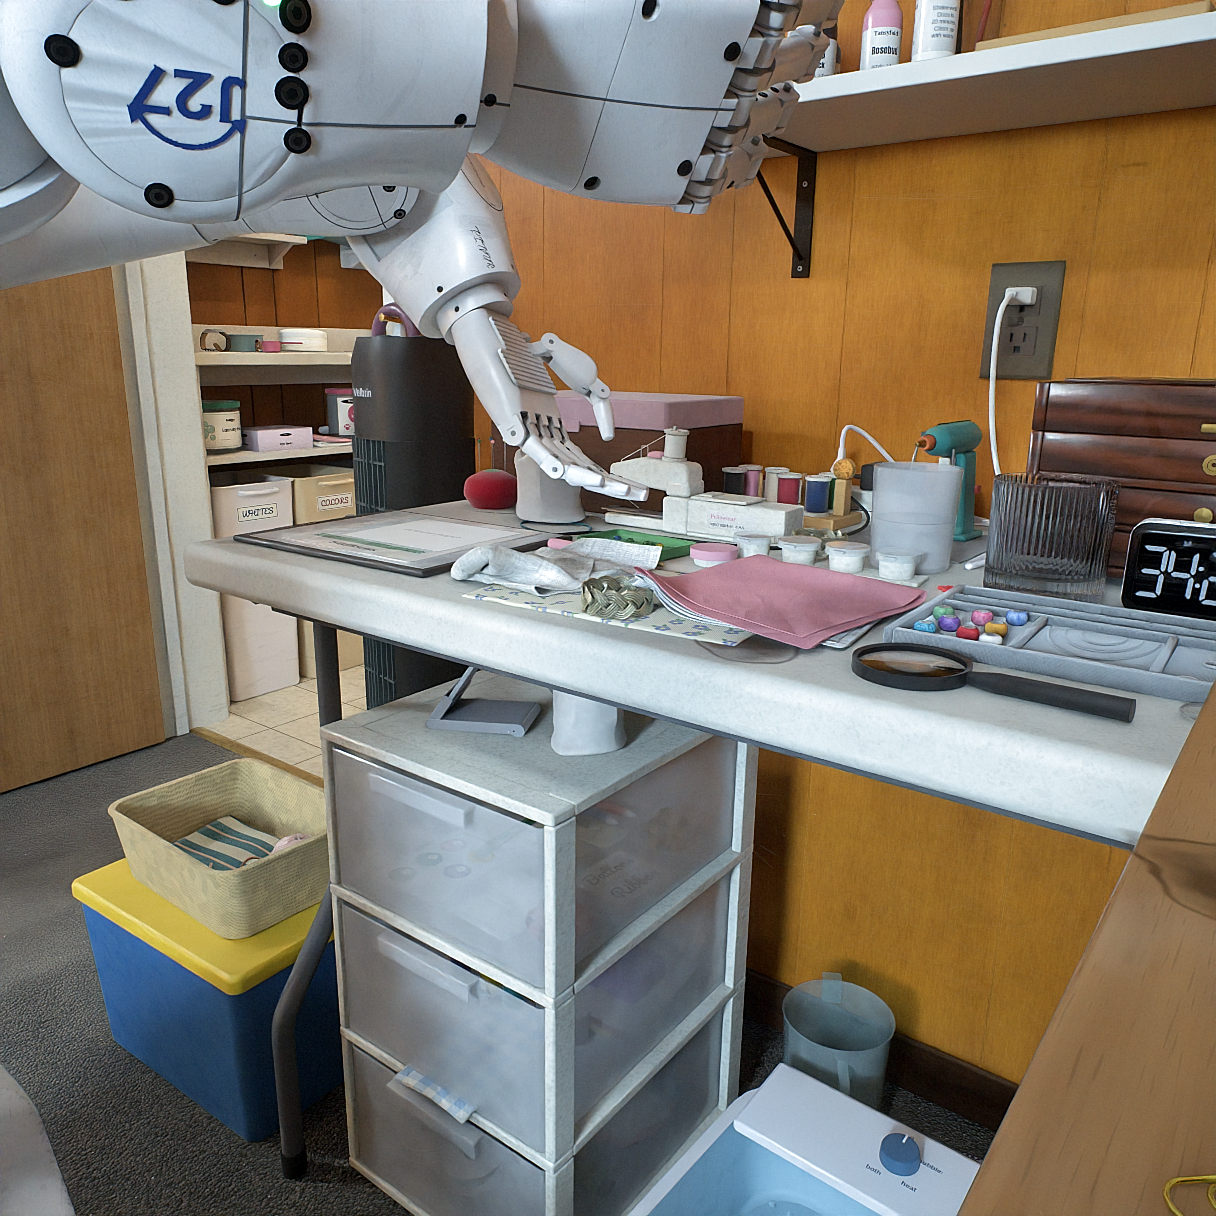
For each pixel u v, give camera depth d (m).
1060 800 0.457
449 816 1.419
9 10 0.211
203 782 1.349
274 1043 1.062
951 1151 0.945
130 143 0.236
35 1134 0.718
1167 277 0.908
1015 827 1.102
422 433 1.259
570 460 0.660
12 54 0.216
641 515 1.005
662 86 0.310
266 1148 1.149
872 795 1.204
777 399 1.174
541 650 0.643
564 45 0.287
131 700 2.213
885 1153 0.928
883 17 0.876
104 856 1.800
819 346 1.128
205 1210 1.066
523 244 1.361
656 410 1.012
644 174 0.335
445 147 0.274
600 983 1.116
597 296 1.303
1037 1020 1.133
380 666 1.367
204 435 2.366
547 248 1.337
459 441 1.297
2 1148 0.708
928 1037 1.225
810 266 1.115
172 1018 1.186
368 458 1.289
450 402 1.276
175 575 2.291
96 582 2.104
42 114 0.226
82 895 1.241
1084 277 0.950
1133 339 0.935
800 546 0.811
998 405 1.022
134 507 2.143
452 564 0.795
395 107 0.255
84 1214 1.059
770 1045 1.330
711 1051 1.317
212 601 2.379
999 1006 1.158
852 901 1.252
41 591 2.017
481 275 0.653
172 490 2.249
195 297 2.616
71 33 0.214
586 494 1.089
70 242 0.620
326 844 1.191
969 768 0.481
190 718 2.385
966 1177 0.917
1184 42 0.690
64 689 2.089
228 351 2.616
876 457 1.114
